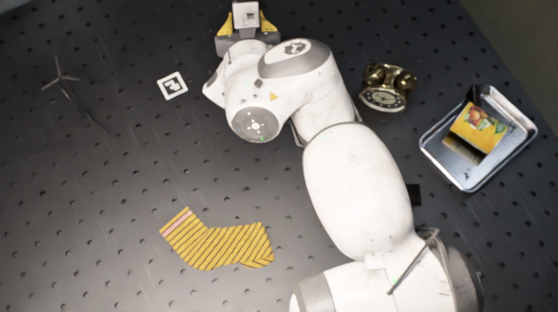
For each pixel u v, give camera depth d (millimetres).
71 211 1498
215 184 1519
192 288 1440
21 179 1523
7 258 1462
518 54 2609
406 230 751
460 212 1497
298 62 985
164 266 1456
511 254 1465
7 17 1666
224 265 1457
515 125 1568
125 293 1436
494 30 2645
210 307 1426
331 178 779
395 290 737
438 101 1589
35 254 1465
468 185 1518
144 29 1655
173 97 1593
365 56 1630
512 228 1485
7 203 1504
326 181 784
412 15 1669
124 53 1632
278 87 987
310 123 1039
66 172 1529
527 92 2554
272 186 1518
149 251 1467
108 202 1505
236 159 1540
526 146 1560
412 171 1530
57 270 1453
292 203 1504
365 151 792
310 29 1655
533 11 2674
